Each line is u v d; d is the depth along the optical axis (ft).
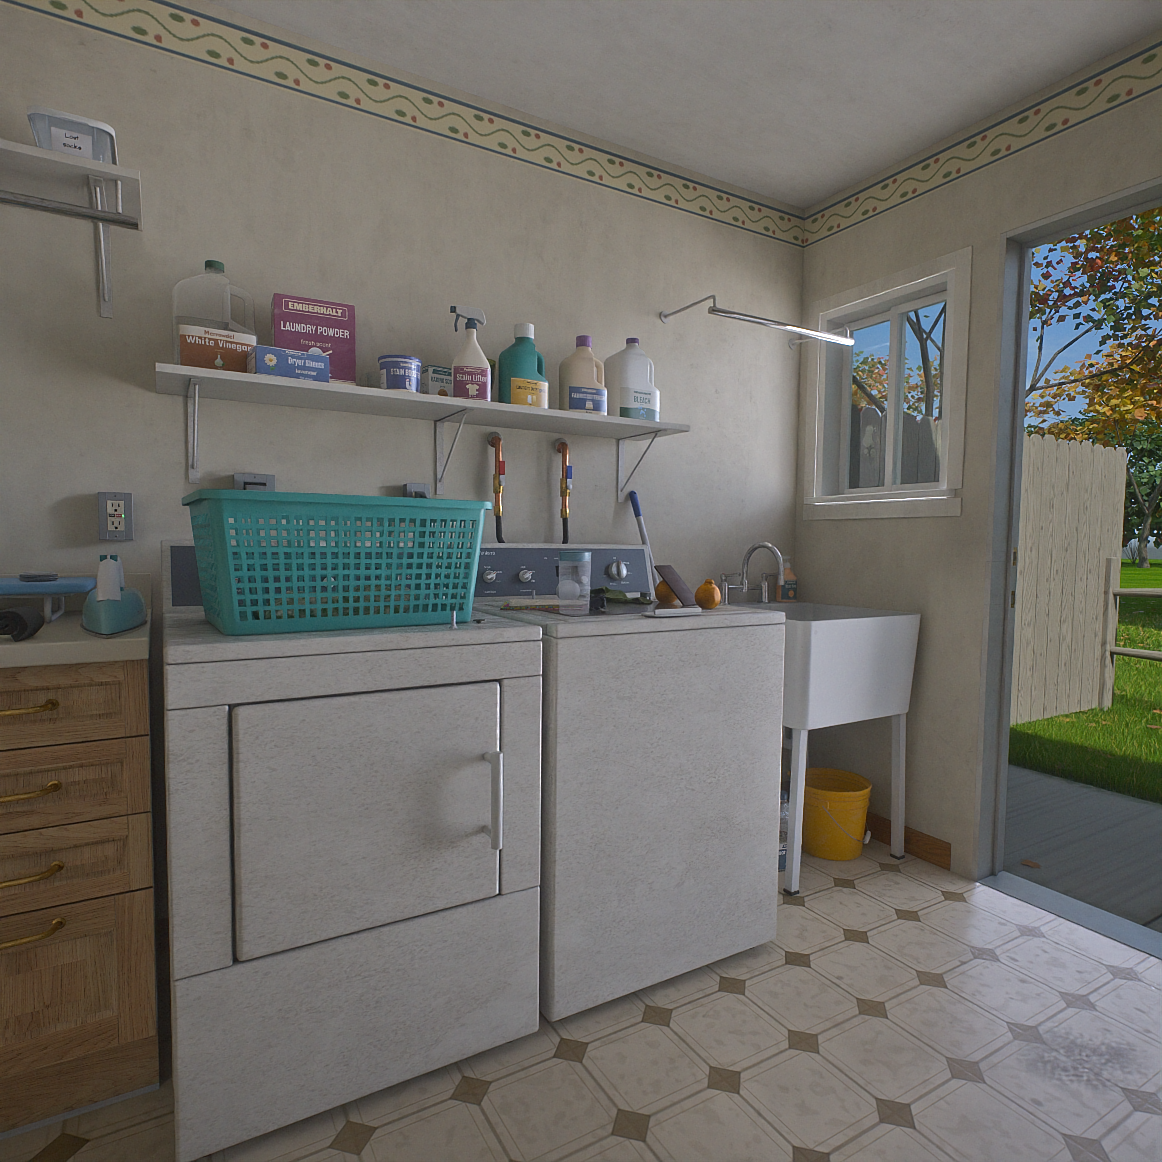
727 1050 5.076
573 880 5.208
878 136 7.784
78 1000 4.239
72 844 4.177
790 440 9.611
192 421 6.048
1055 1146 4.295
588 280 7.912
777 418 9.468
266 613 4.505
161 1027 5.246
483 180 7.236
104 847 4.274
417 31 6.260
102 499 5.654
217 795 3.956
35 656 3.941
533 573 7.086
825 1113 4.524
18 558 5.523
